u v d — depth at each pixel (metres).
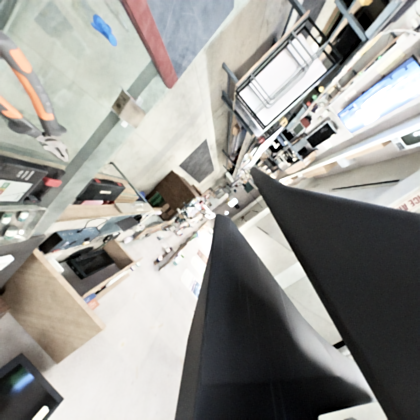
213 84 1.305
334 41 1.763
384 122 2.073
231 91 1.576
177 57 0.227
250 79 1.226
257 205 7.203
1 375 0.400
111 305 0.890
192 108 1.378
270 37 1.305
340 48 1.752
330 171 3.531
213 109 1.625
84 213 0.648
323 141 2.982
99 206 0.755
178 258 1.762
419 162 1.798
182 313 1.328
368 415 0.653
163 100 1.089
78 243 0.662
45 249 0.546
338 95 2.149
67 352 0.557
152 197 2.330
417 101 1.699
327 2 1.440
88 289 0.847
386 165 2.249
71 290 0.516
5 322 0.551
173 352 1.010
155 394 0.773
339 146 2.893
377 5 1.490
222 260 0.055
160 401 0.771
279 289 0.060
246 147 1.907
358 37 1.574
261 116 1.336
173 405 0.805
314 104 2.449
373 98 1.910
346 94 2.218
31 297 0.535
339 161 2.775
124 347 0.801
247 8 0.948
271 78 1.271
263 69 1.252
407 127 1.661
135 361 0.799
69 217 0.576
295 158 3.746
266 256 2.448
